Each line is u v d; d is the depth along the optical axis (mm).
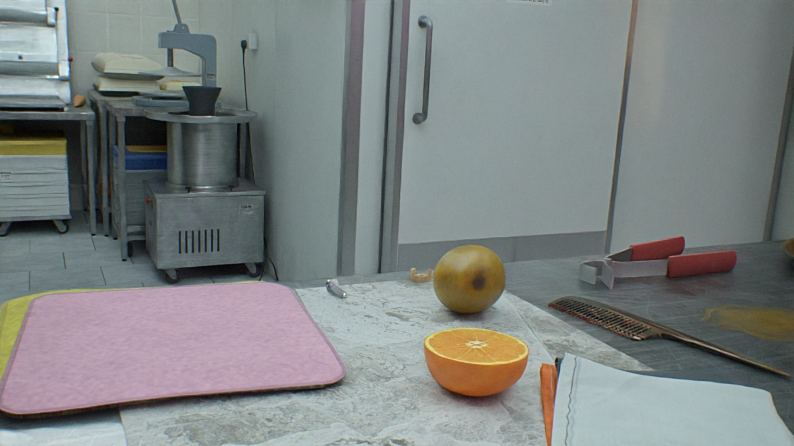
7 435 431
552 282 790
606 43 3114
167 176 4007
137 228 3946
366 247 2939
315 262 3195
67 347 534
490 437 456
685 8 3368
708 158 3626
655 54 3350
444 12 2770
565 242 3243
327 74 2962
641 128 3407
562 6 2984
